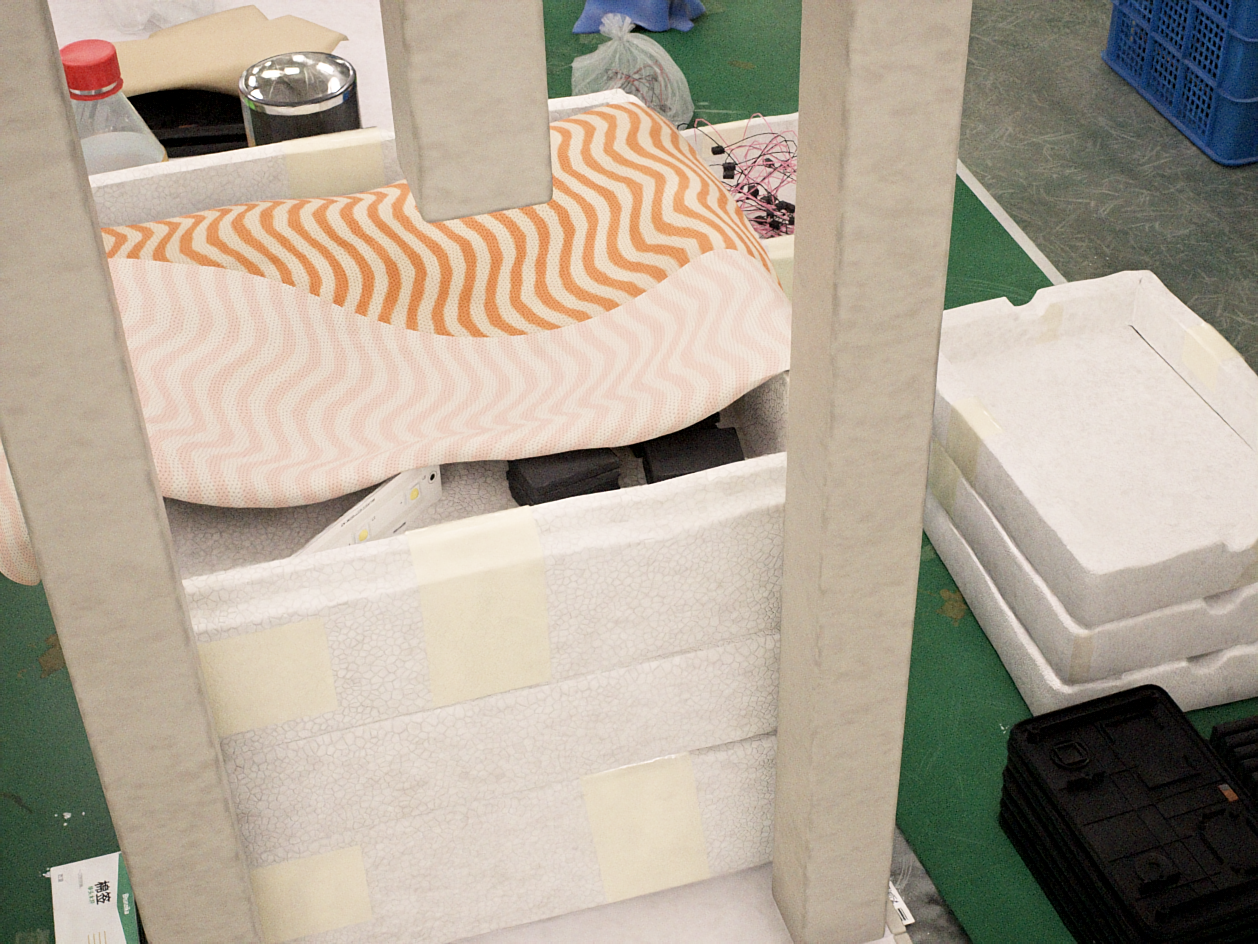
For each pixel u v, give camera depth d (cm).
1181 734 128.4
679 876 85.0
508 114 53.6
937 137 58.4
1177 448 146.3
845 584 69.1
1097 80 379.9
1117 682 137.5
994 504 142.2
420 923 81.8
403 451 78.4
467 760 76.5
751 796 83.0
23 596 155.2
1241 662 139.5
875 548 68.5
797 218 63.0
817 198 60.7
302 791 74.9
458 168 54.2
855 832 78.1
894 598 70.3
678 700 77.9
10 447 55.5
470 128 53.6
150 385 80.6
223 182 94.6
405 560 71.0
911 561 69.4
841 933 82.1
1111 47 382.1
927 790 136.5
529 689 75.7
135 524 58.4
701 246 86.8
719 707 78.9
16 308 52.8
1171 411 150.0
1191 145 358.6
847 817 77.4
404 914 81.2
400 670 72.8
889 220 59.8
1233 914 116.2
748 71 224.4
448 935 82.9
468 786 77.5
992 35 396.6
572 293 89.0
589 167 92.3
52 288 52.8
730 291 83.4
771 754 81.6
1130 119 367.0
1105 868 119.1
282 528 80.4
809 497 67.9
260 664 70.4
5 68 48.7
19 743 142.3
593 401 82.7
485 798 78.2
